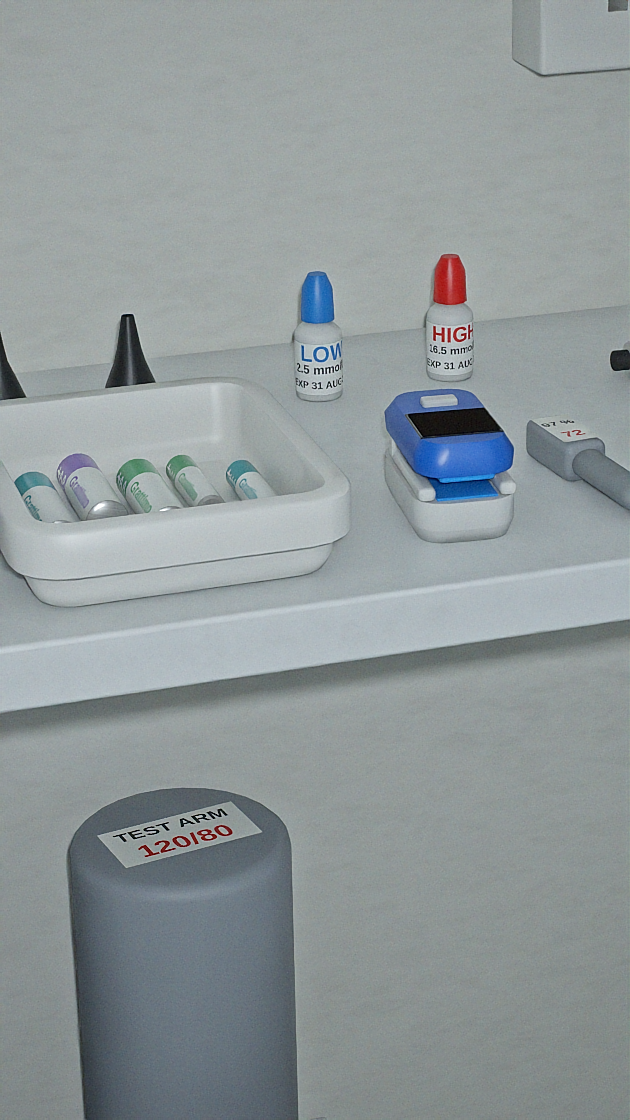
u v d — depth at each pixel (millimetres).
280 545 768
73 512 832
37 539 747
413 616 780
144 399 867
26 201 961
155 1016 987
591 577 794
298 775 1093
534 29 970
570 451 854
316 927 1125
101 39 947
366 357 993
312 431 913
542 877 1152
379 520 831
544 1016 1182
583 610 797
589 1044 1197
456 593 781
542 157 1019
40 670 748
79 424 863
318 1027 1146
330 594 774
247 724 1076
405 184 1006
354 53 979
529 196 1024
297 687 1076
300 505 765
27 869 1070
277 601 770
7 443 858
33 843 1066
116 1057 1003
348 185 998
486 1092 1189
